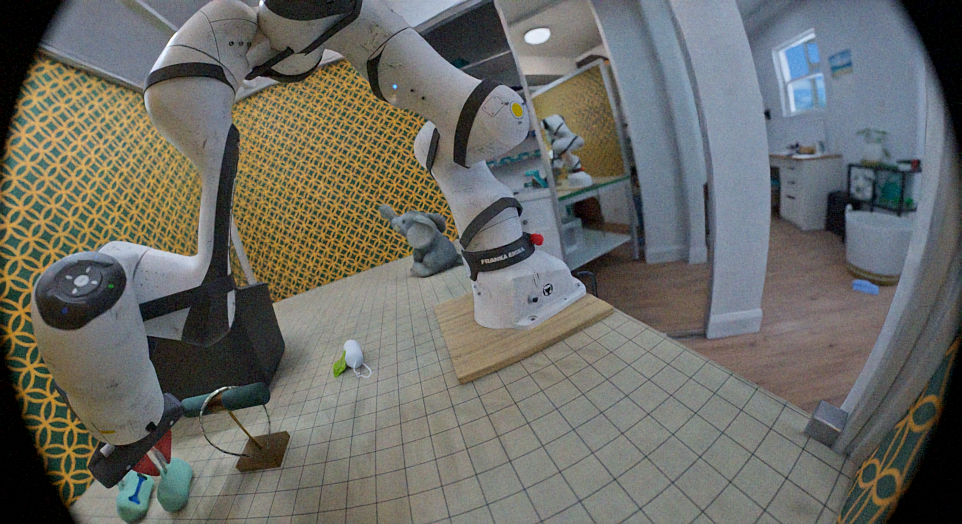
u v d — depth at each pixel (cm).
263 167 97.1
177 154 61.5
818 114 126.8
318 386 41.6
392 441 28.0
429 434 28.5
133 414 9.3
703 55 72.3
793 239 150.7
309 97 97.4
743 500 9.8
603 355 34.1
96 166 27.0
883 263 57.1
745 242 90.8
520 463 22.2
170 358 28.4
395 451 26.4
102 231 29.1
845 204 106.5
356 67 32.3
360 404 35.8
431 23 114.7
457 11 107.3
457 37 173.2
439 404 33.5
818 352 63.2
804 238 143.3
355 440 28.6
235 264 93.9
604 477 17.8
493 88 32.3
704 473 13.7
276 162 98.9
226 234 21.3
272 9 17.2
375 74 31.8
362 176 113.1
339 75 99.3
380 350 50.8
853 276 79.3
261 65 23.5
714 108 79.2
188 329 16.5
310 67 30.7
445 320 54.2
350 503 19.2
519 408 29.8
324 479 22.2
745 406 17.1
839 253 103.2
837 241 114.7
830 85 99.7
